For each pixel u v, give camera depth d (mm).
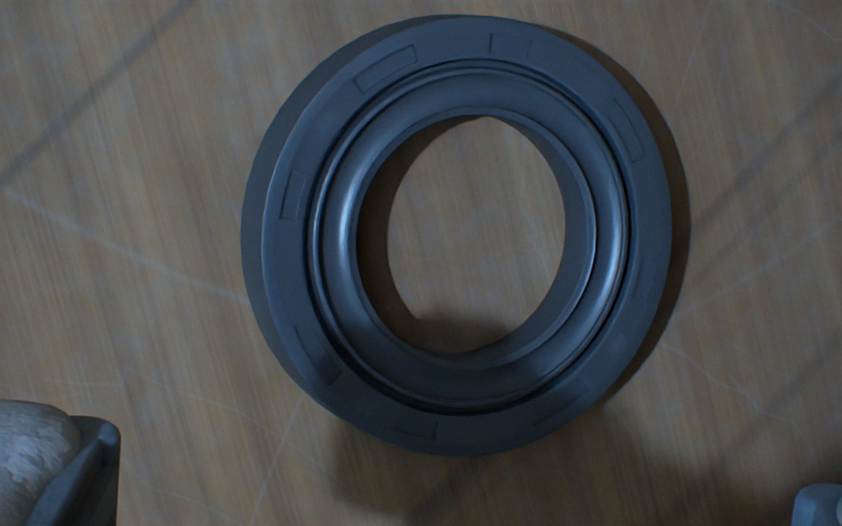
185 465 192
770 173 208
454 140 197
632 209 197
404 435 191
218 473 193
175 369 190
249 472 194
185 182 189
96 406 188
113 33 185
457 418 193
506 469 202
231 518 194
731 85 205
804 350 211
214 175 189
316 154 185
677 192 205
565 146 194
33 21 183
